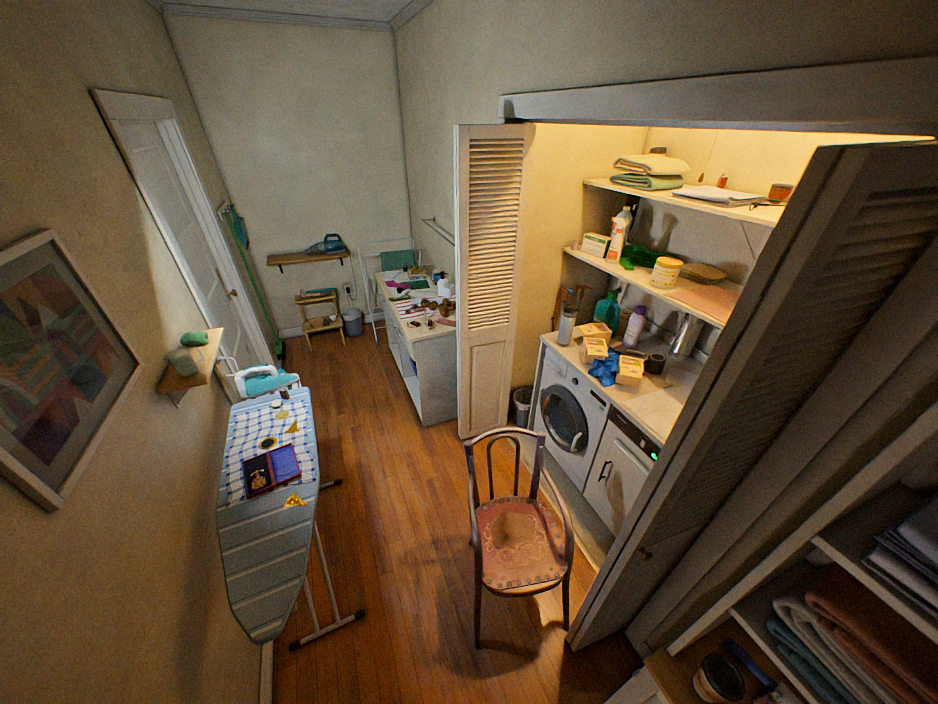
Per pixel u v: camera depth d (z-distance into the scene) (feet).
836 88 2.041
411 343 7.433
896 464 1.511
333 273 12.024
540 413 8.240
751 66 2.433
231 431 5.031
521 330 7.910
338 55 9.053
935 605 1.535
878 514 1.964
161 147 6.538
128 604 2.822
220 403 5.670
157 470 3.617
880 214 1.673
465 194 5.328
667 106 2.973
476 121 6.223
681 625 4.312
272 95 8.981
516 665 5.111
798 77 2.180
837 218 1.543
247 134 9.204
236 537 3.770
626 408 5.404
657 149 5.987
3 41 2.949
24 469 2.178
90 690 2.332
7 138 2.748
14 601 2.011
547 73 4.303
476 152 5.093
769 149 4.813
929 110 1.762
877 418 2.242
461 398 7.787
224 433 5.539
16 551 2.086
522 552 5.042
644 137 6.441
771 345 1.985
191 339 4.592
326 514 7.038
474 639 5.364
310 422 5.180
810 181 1.572
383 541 6.594
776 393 2.417
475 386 7.719
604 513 6.755
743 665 3.106
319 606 5.720
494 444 8.541
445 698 4.821
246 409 5.407
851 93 1.991
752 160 5.023
